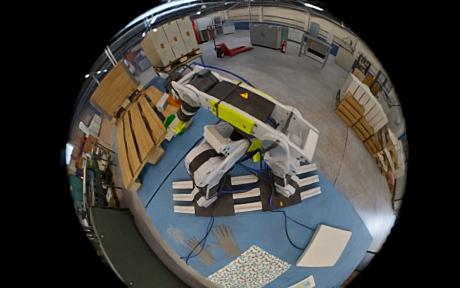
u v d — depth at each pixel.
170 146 0.748
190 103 0.198
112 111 0.744
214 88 0.174
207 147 0.239
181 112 0.287
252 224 0.530
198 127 0.776
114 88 0.566
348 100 0.950
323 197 0.525
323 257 0.327
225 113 0.170
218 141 0.188
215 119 0.785
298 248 0.427
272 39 2.096
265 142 0.164
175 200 0.607
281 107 0.165
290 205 0.503
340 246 0.319
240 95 0.169
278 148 0.154
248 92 0.172
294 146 0.144
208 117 0.799
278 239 0.478
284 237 0.477
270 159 0.215
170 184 0.647
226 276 0.394
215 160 0.223
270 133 0.150
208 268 0.425
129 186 0.537
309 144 0.149
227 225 0.539
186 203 0.597
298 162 0.191
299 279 0.303
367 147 1.030
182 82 0.192
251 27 1.934
